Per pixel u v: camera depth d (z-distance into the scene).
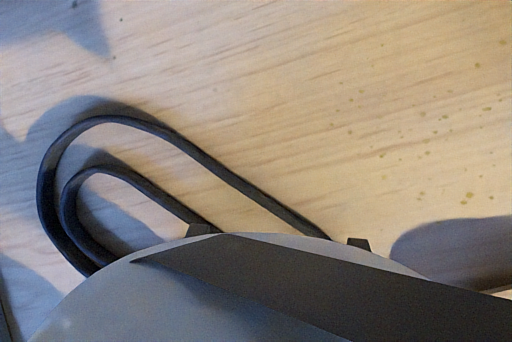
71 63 0.189
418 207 0.174
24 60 0.192
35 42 0.190
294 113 0.177
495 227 0.170
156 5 0.180
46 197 0.193
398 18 0.166
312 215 0.181
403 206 0.175
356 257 0.067
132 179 0.182
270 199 0.179
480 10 0.161
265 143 0.180
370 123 0.173
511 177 0.167
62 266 0.203
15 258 0.207
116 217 0.196
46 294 0.207
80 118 0.192
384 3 0.166
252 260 0.056
